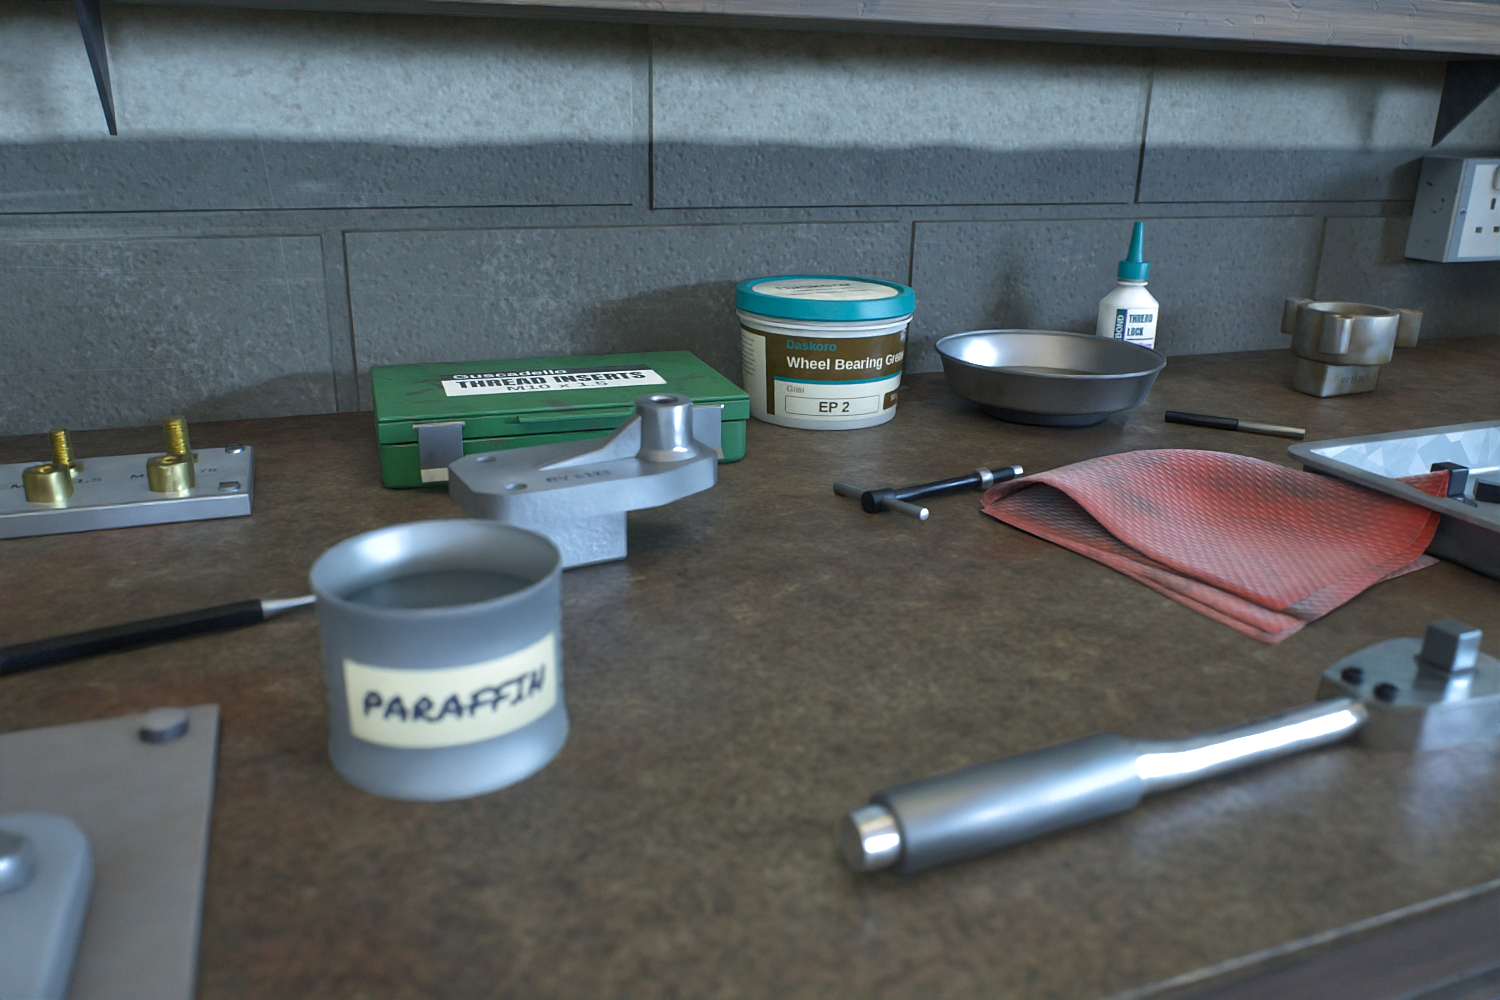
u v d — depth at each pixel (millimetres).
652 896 300
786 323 707
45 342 678
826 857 317
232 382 722
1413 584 509
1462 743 380
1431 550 540
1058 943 286
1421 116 994
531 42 722
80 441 675
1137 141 904
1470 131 1019
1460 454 648
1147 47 881
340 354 743
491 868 309
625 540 515
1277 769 364
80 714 381
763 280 778
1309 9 763
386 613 320
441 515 568
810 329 701
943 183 853
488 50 714
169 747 352
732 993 268
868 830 300
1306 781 357
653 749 368
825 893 302
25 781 332
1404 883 310
